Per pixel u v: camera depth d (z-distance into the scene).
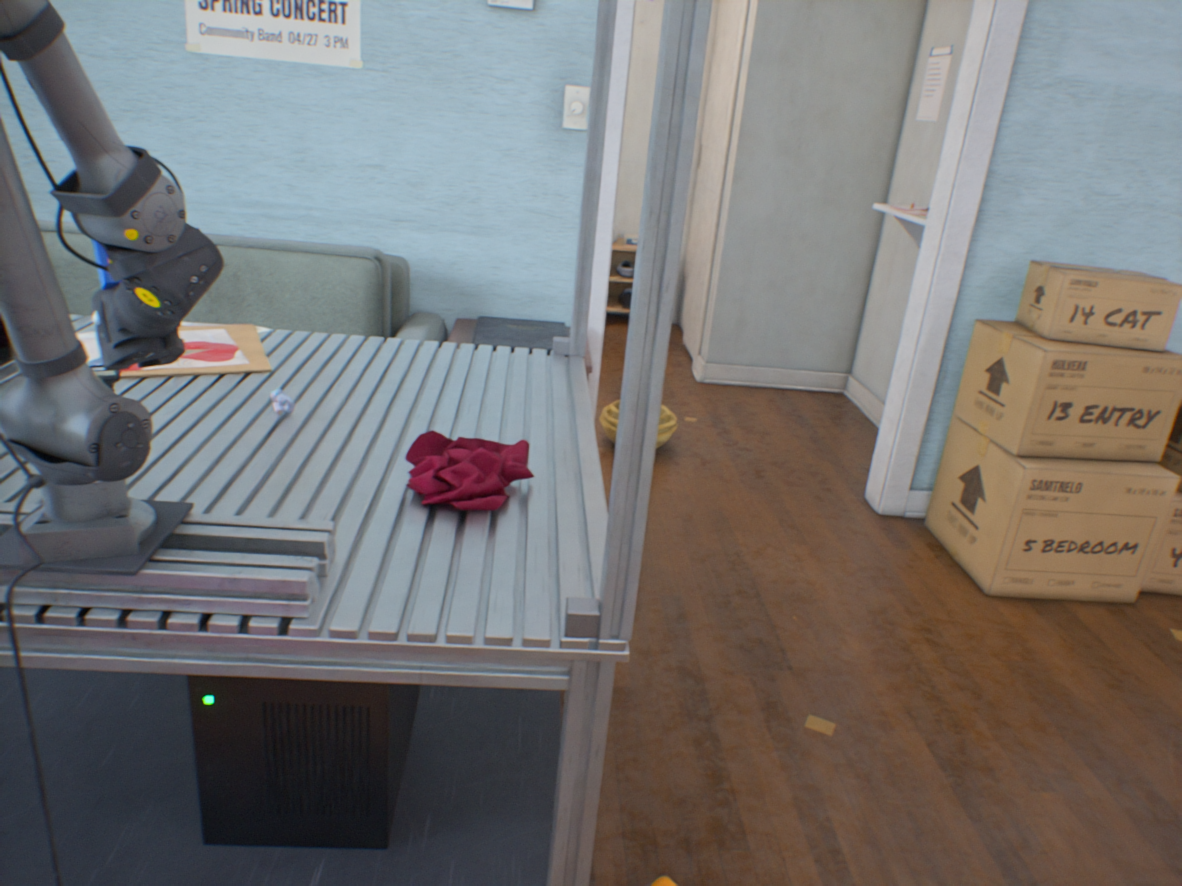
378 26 2.357
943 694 2.056
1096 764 1.870
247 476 1.023
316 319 2.281
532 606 0.821
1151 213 2.670
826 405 4.092
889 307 3.882
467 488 0.985
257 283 2.246
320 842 1.192
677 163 0.633
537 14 2.369
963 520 2.684
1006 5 2.412
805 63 3.753
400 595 0.817
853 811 1.676
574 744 0.833
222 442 1.108
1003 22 2.428
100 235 0.736
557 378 1.495
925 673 2.130
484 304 2.655
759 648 2.164
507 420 1.284
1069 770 1.844
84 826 1.191
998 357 2.535
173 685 1.480
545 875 1.191
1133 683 2.172
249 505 0.958
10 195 0.629
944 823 1.668
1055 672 2.186
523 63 2.413
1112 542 2.478
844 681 2.068
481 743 1.421
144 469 1.019
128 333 0.886
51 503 0.742
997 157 2.581
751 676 2.052
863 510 3.006
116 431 0.716
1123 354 2.365
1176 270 2.742
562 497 1.052
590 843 0.881
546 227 2.581
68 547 0.730
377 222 2.547
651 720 1.871
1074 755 1.892
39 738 1.335
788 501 3.017
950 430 2.804
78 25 2.313
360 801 1.169
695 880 1.490
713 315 4.142
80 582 0.742
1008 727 1.962
